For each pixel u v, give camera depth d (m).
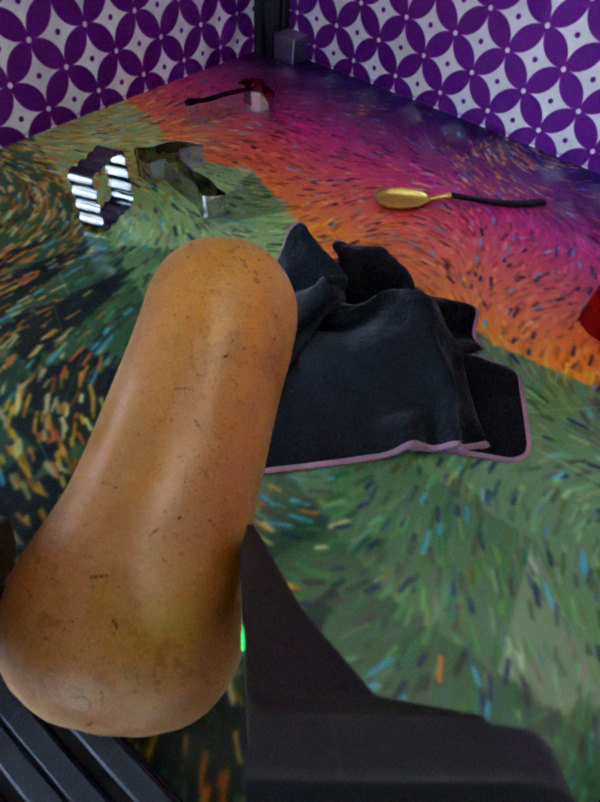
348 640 0.297
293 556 0.325
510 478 0.370
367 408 0.393
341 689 0.067
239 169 0.597
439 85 0.713
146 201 0.545
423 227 0.552
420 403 0.386
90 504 0.112
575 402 0.418
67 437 0.365
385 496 0.355
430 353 0.378
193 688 0.105
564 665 0.296
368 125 0.688
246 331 0.133
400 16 0.688
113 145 0.611
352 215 0.556
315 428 0.381
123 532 0.107
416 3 0.666
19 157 0.583
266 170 0.599
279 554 0.325
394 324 0.395
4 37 0.532
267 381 0.138
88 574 0.102
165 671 0.101
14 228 0.503
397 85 0.750
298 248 0.460
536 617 0.312
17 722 0.235
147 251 0.495
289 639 0.077
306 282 0.451
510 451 0.381
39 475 0.345
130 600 0.101
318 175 0.601
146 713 0.100
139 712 0.100
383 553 0.330
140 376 0.128
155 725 0.103
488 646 0.300
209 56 0.757
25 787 0.221
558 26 0.587
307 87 0.749
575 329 0.472
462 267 0.515
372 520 0.343
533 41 0.612
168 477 0.115
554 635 0.306
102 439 0.124
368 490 0.357
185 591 0.106
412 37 0.696
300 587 0.313
